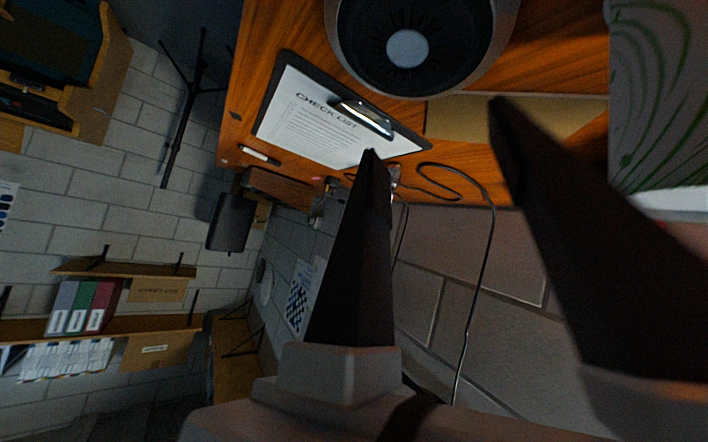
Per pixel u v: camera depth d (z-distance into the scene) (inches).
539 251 2.36
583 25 4.74
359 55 6.02
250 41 7.71
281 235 75.04
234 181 74.27
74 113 48.11
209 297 83.81
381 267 2.96
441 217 26.71
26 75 47.01
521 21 4.96
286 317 55.24
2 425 58.30
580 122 7.37
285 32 6.94
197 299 81.57
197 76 60.82
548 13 4.68
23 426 60.40
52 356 55.12
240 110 13.95
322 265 47.09
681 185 2.60
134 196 68.84
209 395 55.20
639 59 3.20
